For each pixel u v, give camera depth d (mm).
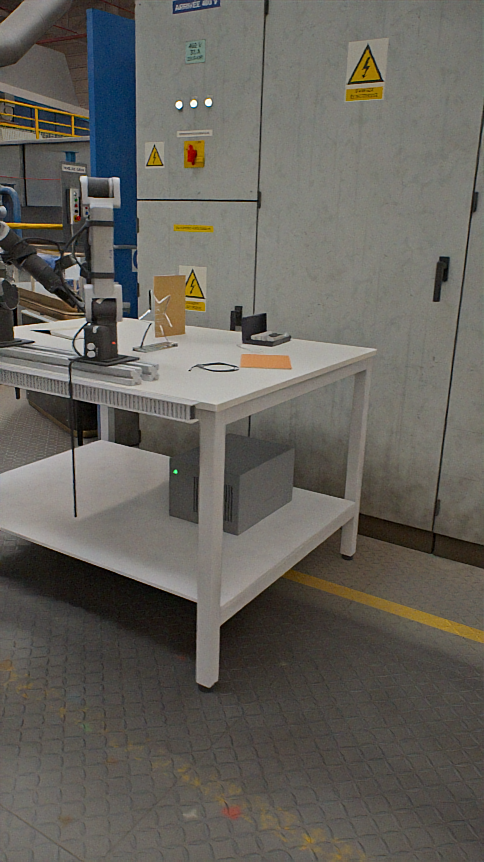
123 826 1379
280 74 2454
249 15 2467
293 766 1548
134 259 3441
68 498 2393
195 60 2623
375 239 2402
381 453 2571
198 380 1769
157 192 2855
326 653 1965
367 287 2456
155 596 2235
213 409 1548
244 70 2525
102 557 1980
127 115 3232
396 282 2395
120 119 3209
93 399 1698
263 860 1315
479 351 2296
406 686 1833
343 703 1759
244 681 1832
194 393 1631
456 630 2100
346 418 2617
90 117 3129
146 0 2681
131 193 3343
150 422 3162
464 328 2305
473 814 1436
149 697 1757
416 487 2526
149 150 2829
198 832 1371
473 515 2433
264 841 1356
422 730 1673
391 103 2270
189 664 1895
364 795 1475
